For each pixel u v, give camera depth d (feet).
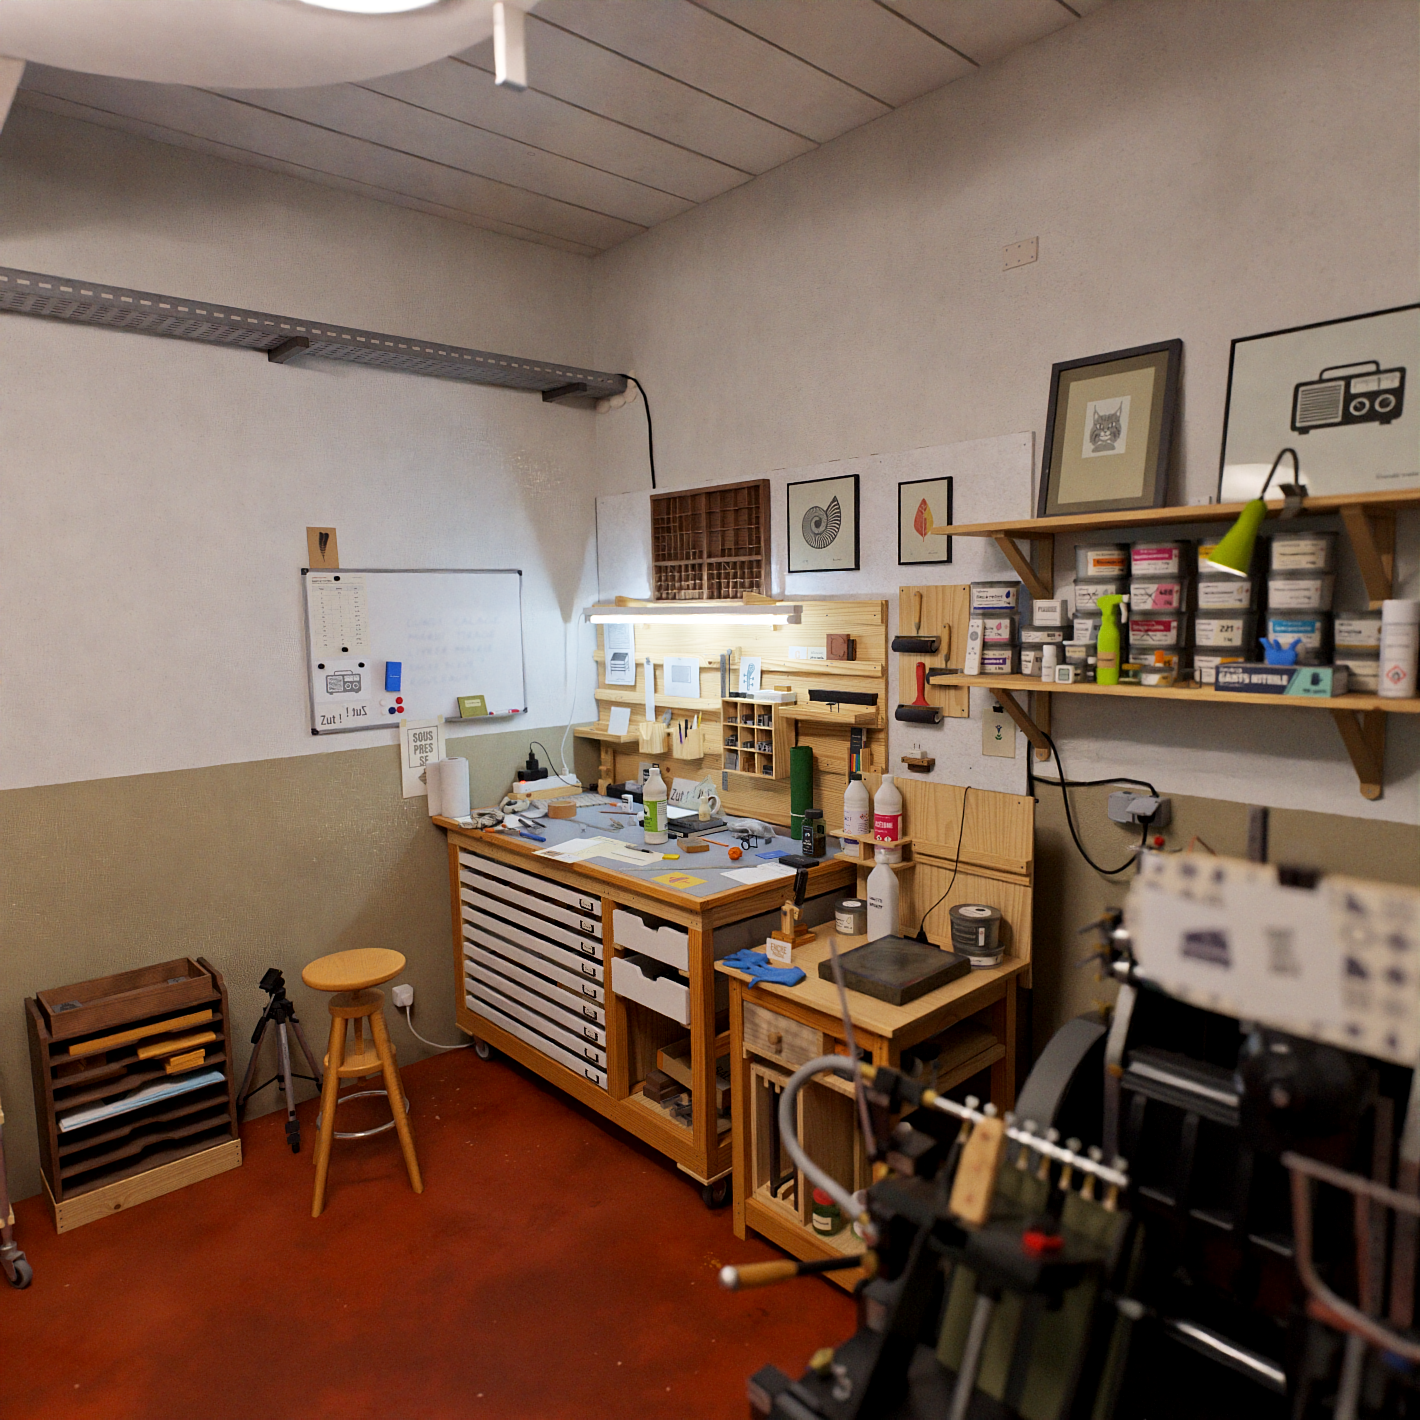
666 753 13.379
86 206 9.824
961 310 9.610
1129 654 8.259
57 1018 9.363
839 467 10.820
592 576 14.269
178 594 10.618
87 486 9.988
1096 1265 4.843
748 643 12.015
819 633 11.151
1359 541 6.802
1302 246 7.423
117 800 10.357
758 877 9.636
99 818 10.256
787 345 11.313
